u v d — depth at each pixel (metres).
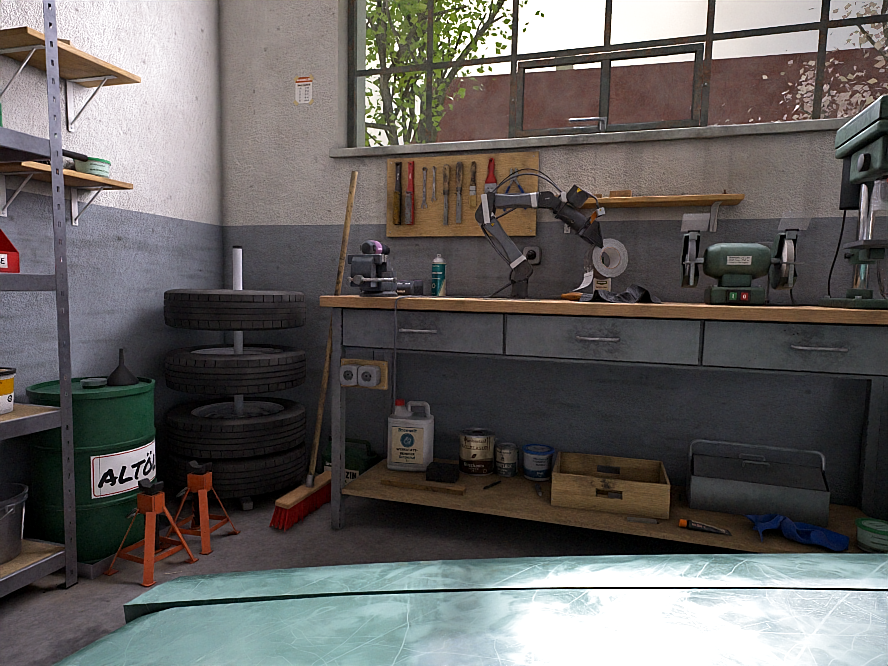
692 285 1.937
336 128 2.734
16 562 1.695
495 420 2.614
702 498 2.098
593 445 2.493
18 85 1.972
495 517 2.398
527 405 2.564
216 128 2.896
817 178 2.167
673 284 2.345
